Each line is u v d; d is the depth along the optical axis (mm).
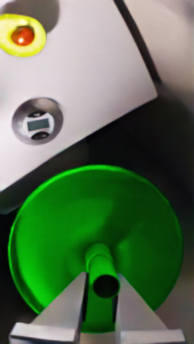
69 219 209
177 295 640
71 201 207
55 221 209
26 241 214
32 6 298
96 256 190
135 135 1047
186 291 633
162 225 211
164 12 266
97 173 207
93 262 181
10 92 396
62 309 135
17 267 219
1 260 1059
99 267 164
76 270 219
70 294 152
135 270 215
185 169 676
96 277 151
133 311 133
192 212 760
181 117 491
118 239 215
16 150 475
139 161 1005
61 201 208
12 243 216
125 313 131
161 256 214
